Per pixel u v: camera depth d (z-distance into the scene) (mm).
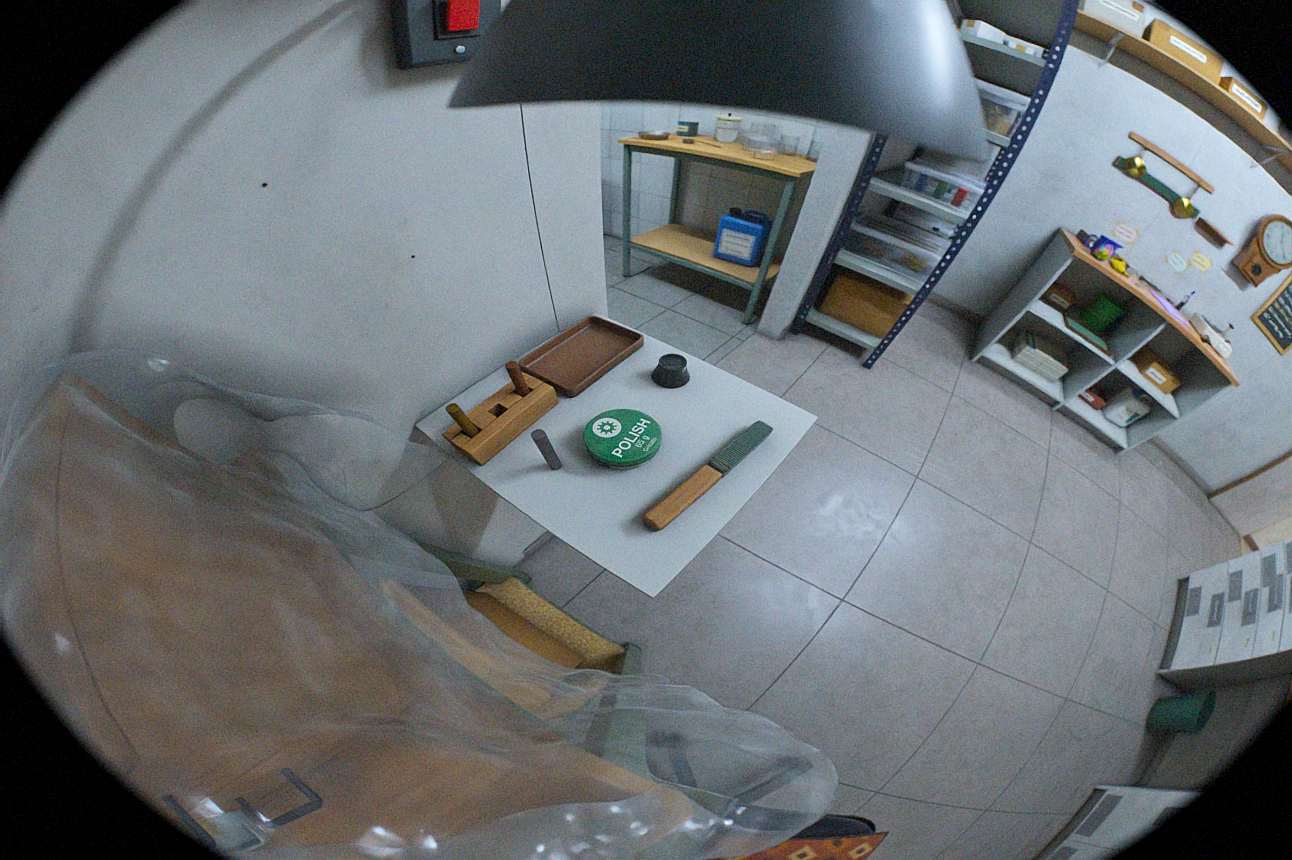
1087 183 885
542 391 393
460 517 611
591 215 387
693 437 410
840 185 931
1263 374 600
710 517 356
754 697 798
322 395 279
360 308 261
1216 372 759
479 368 431
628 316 1679
